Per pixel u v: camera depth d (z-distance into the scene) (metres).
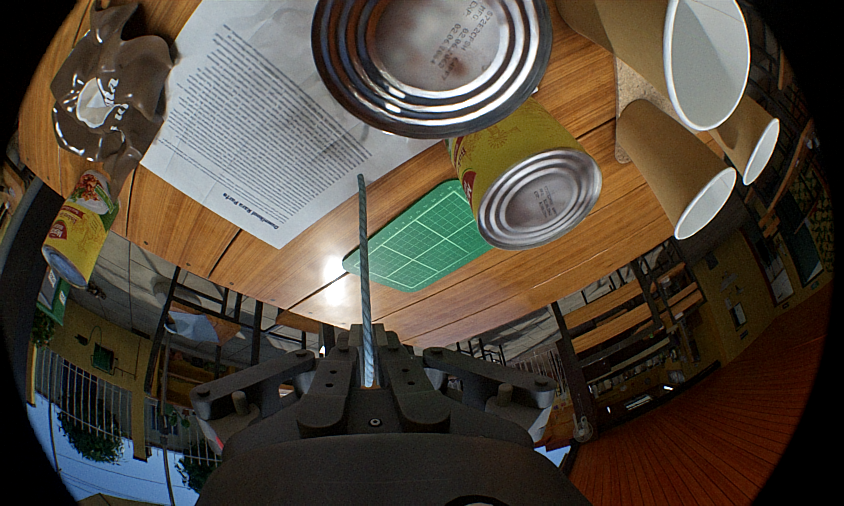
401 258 0.329
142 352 2.197
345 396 0.065
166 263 1.274
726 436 0.666
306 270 0.326
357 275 0.345
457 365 0.100
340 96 0.077
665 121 0.141
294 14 0.107
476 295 0.457
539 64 0.073
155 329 2.104
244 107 0.150
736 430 0.588
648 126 0.155
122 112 0.093
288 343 2.608
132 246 1.068
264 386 0.079
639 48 0.063
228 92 0.136
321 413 0.056
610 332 0.805
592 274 0.485
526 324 3.232
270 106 0.156
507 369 0.094
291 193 0.226
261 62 0.127
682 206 0.132
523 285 0.458
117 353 1.808
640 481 1.158
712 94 0.060
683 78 0.076
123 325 1.977
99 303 1.493
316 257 0.308
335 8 0.052
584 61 0.148
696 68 0.064
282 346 2.678
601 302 0.861
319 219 0.259
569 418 6.424
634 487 1.125
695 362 3.632
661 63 0.055
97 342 1.554
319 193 0.233
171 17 0.069
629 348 4.280
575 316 0.905
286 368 0.090
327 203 0.244
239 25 0.100
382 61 0.069
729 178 0.106
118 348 1.854
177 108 0.128
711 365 2.535
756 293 2.029
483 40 0.066
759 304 1.898
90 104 0.063
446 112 0.087
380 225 0.281
